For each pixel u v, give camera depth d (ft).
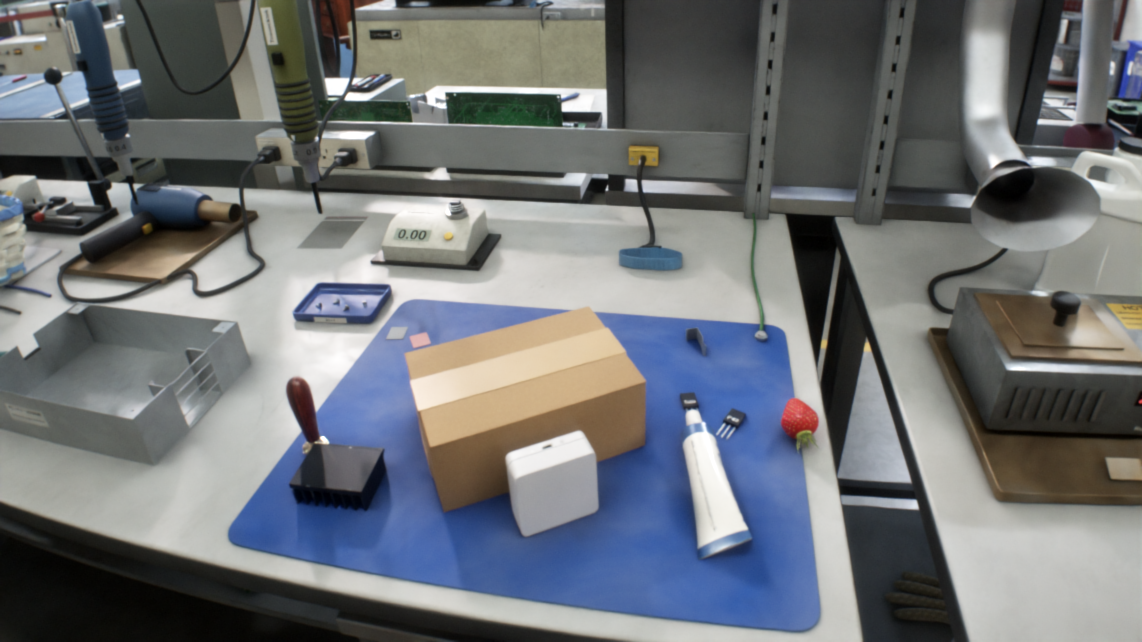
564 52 10.259
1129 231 2.428
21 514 1.817
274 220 3.684
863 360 7.120
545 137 3.636
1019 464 1.943
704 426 2.016
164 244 3.422
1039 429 2.019
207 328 2.444
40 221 3.429
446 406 1.882
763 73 3.226
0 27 18.107
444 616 1.590
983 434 2.070
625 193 3.968
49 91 6.045
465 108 4.162
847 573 1.653
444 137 3.734
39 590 4.496
